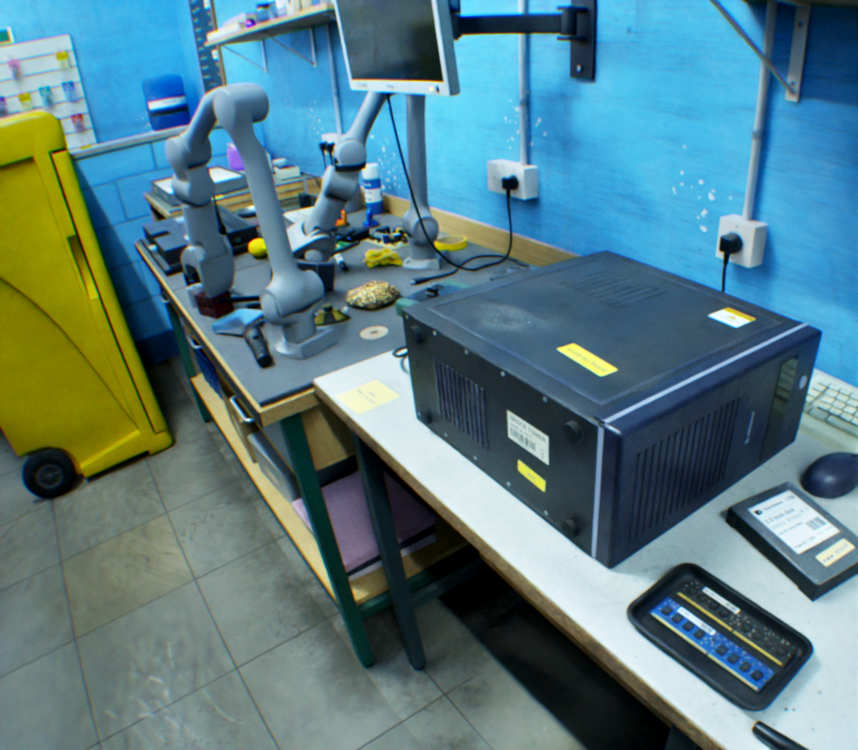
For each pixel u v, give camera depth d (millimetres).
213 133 2509
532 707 1420
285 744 1308
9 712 1282
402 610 1340
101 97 3118
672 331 731
